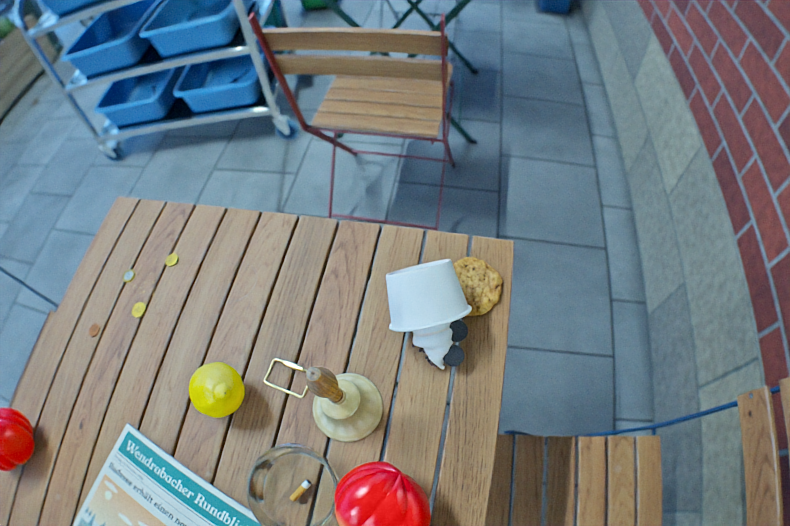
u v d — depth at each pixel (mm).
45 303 1410
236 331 530
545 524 606
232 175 1683
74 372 504
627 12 1535
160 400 482
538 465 660
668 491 899
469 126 1746
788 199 630
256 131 1818
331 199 1436
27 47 2271
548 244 1422
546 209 1500
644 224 1364
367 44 813
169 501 410
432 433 452
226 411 427
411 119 1127
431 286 442
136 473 427
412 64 850
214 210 639
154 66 1377
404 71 876
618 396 1134
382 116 1138
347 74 916
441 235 589
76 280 587
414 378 487
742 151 795
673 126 1161
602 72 1921
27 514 390
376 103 1163
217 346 520
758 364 671
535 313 1294
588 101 1816
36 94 2343
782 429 558
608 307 1285
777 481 379
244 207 1587
